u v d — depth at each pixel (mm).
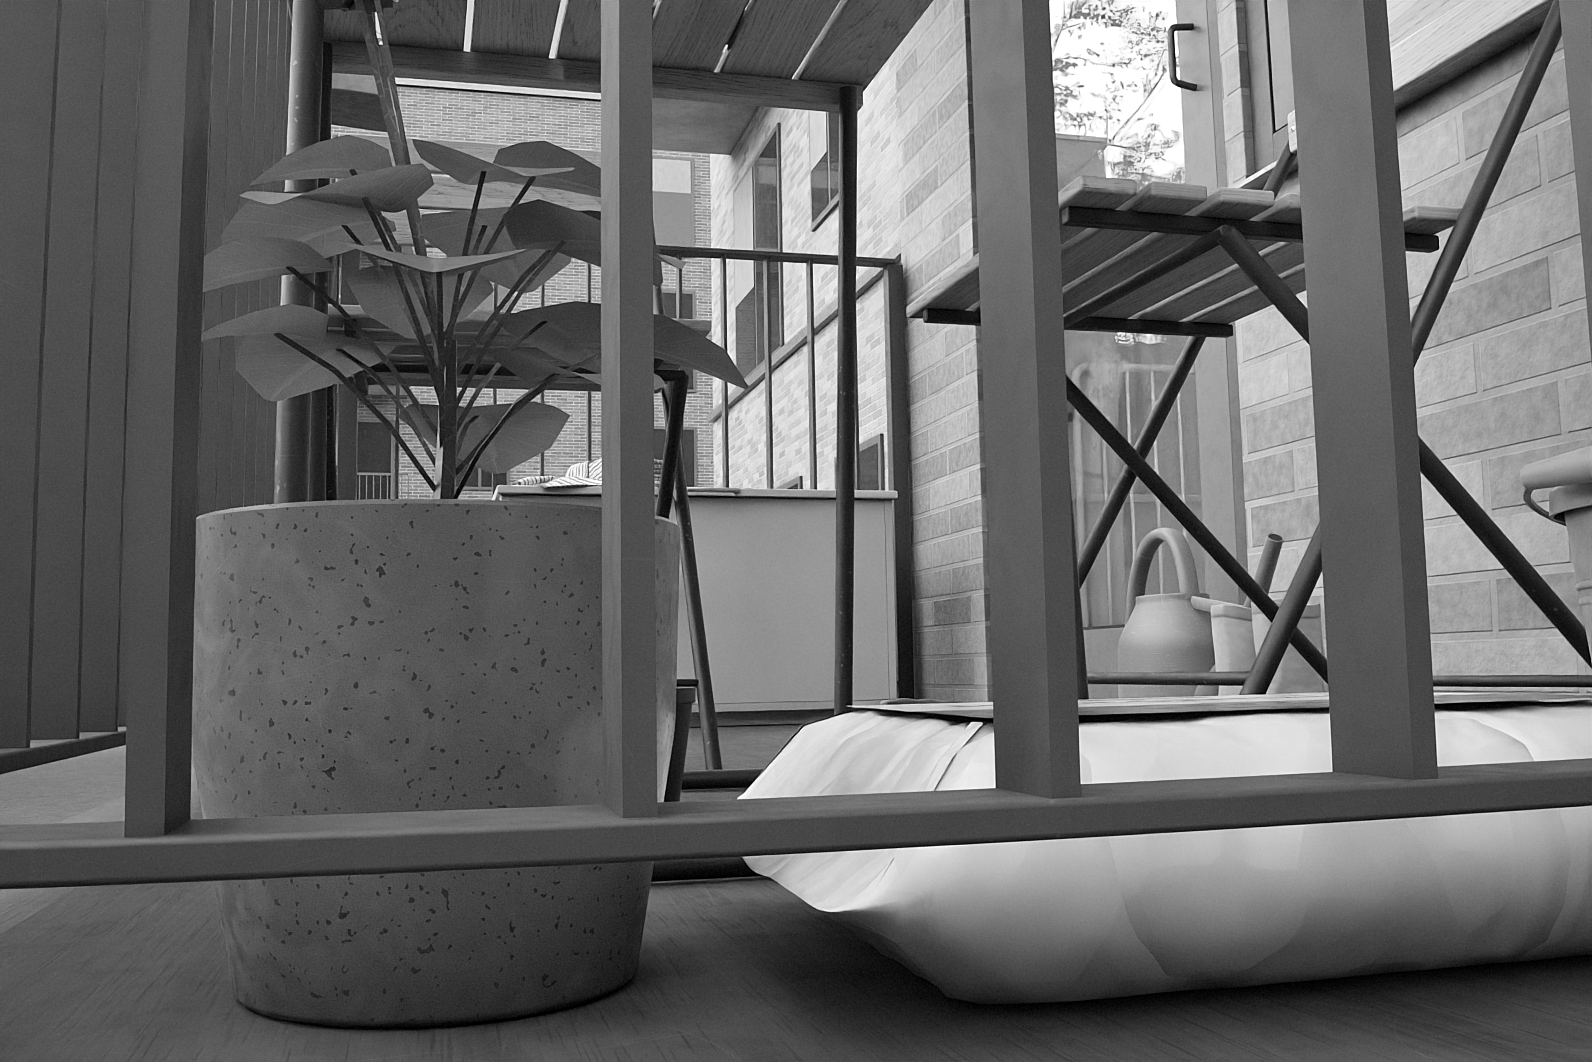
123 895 741
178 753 318
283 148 2007
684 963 553
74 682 797
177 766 317
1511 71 1535
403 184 497
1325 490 419
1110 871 444
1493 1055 397
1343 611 411
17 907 702
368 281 599
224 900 478
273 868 303
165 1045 435
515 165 541
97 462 911
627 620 330
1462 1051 402
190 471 333
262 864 303
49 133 723
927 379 3347
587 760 473
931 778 462
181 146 316
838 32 1295
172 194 314
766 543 2913
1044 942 445
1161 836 451
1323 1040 419
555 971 471
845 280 1384
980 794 369
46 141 722
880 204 10541
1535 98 1501
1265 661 969
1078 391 1367
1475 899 476
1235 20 2073
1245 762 472
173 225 314
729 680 2864
